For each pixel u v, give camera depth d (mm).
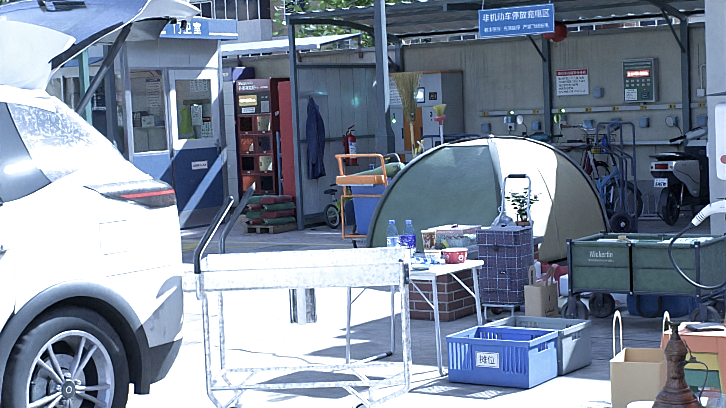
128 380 5689
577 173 11993
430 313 8882
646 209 16125
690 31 15631
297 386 5623
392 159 13526
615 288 8143
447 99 17116
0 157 5525
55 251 5325
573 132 16590
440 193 11172
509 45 16992
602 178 14906
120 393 5649
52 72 5716
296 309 5756
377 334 8431
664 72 15854
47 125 5604
